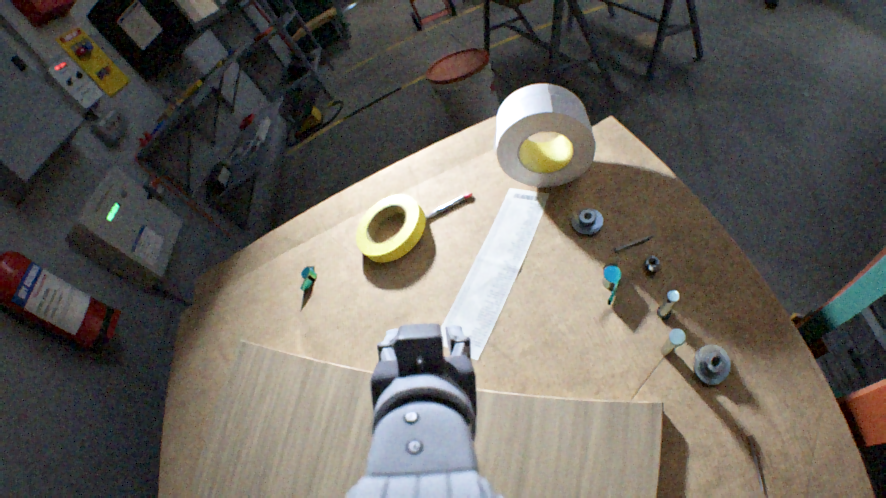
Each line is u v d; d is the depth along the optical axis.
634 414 0.264
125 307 0.866
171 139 1.335
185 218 1.294
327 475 0.354
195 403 0.545
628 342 0.320
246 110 2.145
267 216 1.962
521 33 1.595
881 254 0.273
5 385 0.396
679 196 0.365
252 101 2.275
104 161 0.925
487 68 1.319
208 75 1.438
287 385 0.456
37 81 0.558
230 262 0.733
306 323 0.534
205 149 1.578
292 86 2.510
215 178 1.413
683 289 0.318
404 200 0.550
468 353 0.228
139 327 0.893
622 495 0.228
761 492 0.170
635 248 0.371
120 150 1.014
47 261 0.626
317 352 0.491
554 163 0.456
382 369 0.163
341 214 0.648
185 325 0.706
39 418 0.452
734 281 0.284
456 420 0.107
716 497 0.193
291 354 0.486
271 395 0.458
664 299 0.294
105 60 0.968
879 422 0.113
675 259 0.340
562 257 0.411
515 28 1.647
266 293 0.624
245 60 2.368
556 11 1.046
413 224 0.509
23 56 0.562
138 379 0.809
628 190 0.417
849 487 0.108
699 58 1.243
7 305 0.427
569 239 0.420
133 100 1.127
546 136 0.540
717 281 0.297
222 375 0.554
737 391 0.235
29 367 0.480
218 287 0.718
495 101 1.460
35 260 0.586
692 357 0.277
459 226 0.511
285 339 0.535
